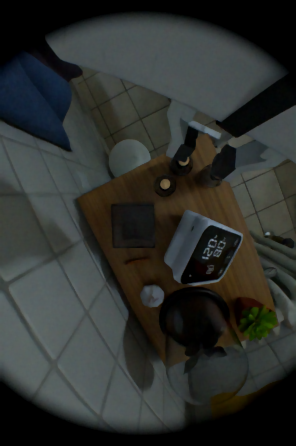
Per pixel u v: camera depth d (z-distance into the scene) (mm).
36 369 169
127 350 358
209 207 378
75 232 377
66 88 406
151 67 68
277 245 843
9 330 165
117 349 328
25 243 239
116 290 438
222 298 392
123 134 1136
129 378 315
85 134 812
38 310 211
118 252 412
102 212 402
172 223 390
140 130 1123
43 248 268
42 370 175
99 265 413
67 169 471
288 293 623
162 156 372
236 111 72
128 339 384
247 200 1123
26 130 352
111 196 394
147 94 1085
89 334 277
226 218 378
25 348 171
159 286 415
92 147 833
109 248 413
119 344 342
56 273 272
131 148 859
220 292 403
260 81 60
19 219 246
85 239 404
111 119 1129
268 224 1131
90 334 279
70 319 255
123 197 392
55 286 257
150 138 1126
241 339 416
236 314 378
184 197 380
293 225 1115
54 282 259
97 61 70
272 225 1129
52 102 393
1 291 177
